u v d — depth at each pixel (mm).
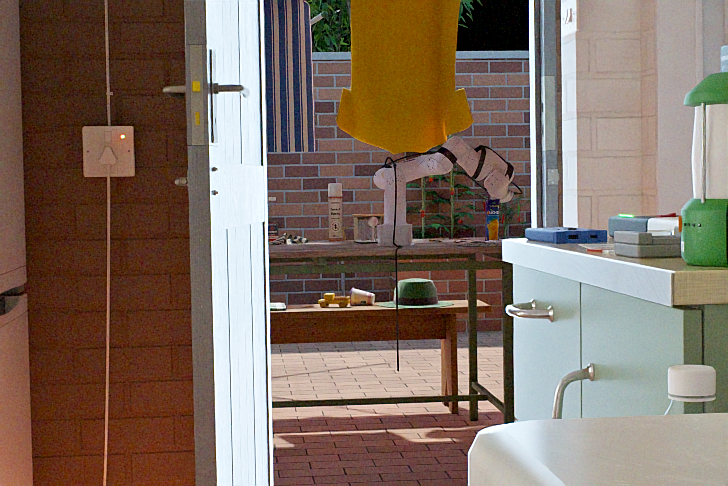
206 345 2302
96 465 3006
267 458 2970
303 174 8429
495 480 465
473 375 5120
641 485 413
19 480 2653
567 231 1643
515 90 8546
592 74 2739
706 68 2650
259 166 2889
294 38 5517
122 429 3009
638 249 1297
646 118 2720
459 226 8548
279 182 8415
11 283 2616
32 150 2960
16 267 2679
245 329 2685
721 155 1148
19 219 2734
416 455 4493
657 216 1678
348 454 4530
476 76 8516
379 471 4252
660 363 1176
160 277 3002
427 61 5578
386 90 5574
